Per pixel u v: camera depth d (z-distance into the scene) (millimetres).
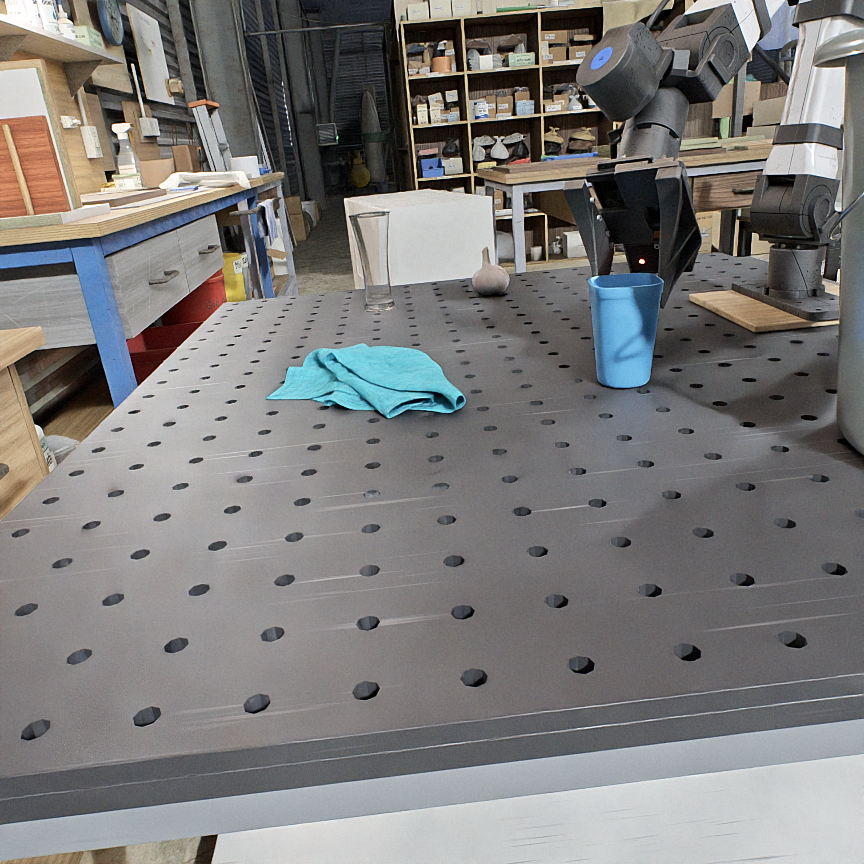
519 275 1276
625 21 4937
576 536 437
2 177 1247
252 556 450
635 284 683
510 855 749
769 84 8564
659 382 683
